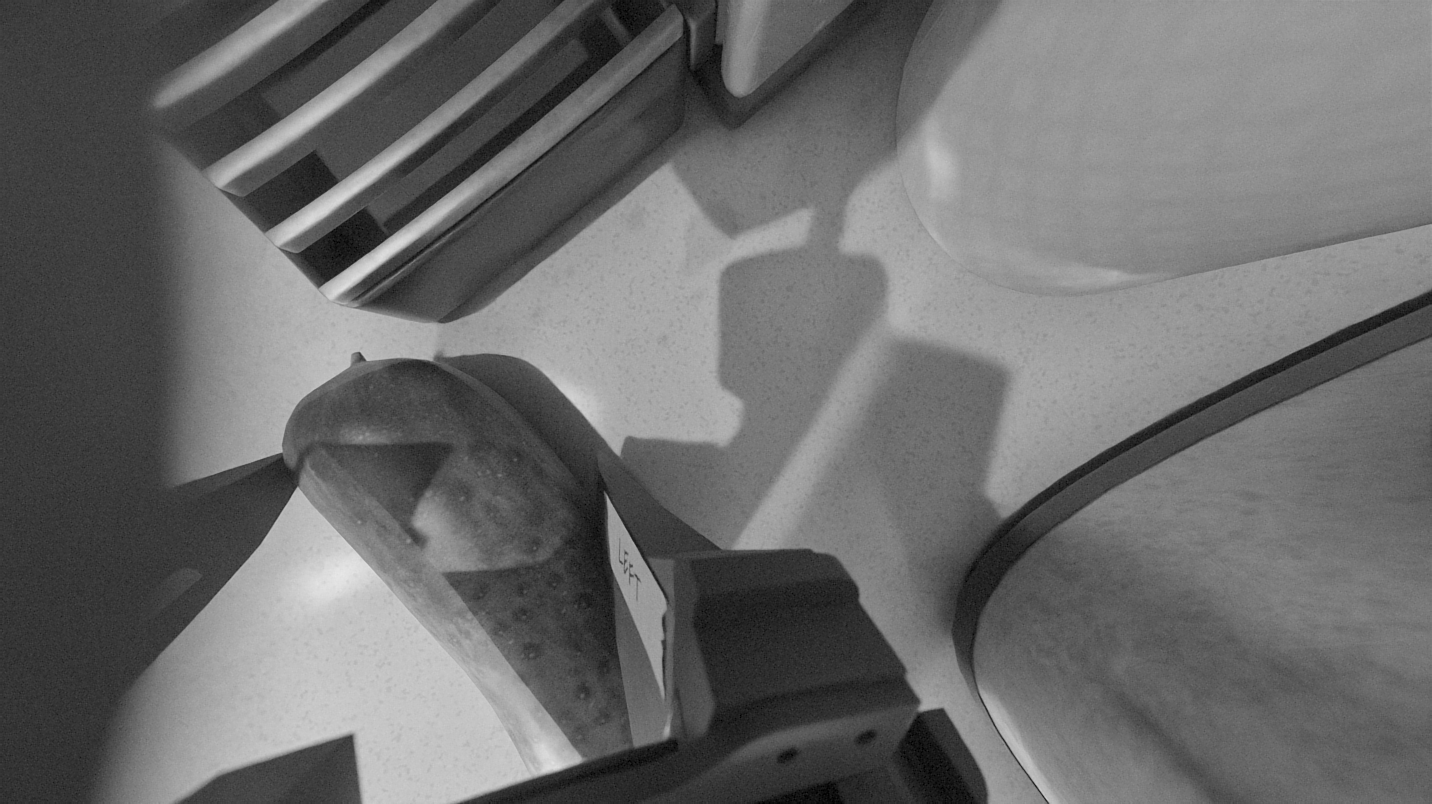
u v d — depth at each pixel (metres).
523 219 0.122
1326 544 0.099
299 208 0.125
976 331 0.146
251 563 0.148
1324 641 0.089
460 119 0.103
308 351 0.144
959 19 0.113
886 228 0.144
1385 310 0.147
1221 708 0.090
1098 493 0.133
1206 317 0.147
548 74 0.135
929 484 0.149
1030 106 0.097
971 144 0.113
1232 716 0.089
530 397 0.146
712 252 0.143
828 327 0.145
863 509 0.150
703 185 0.142
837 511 0.150
